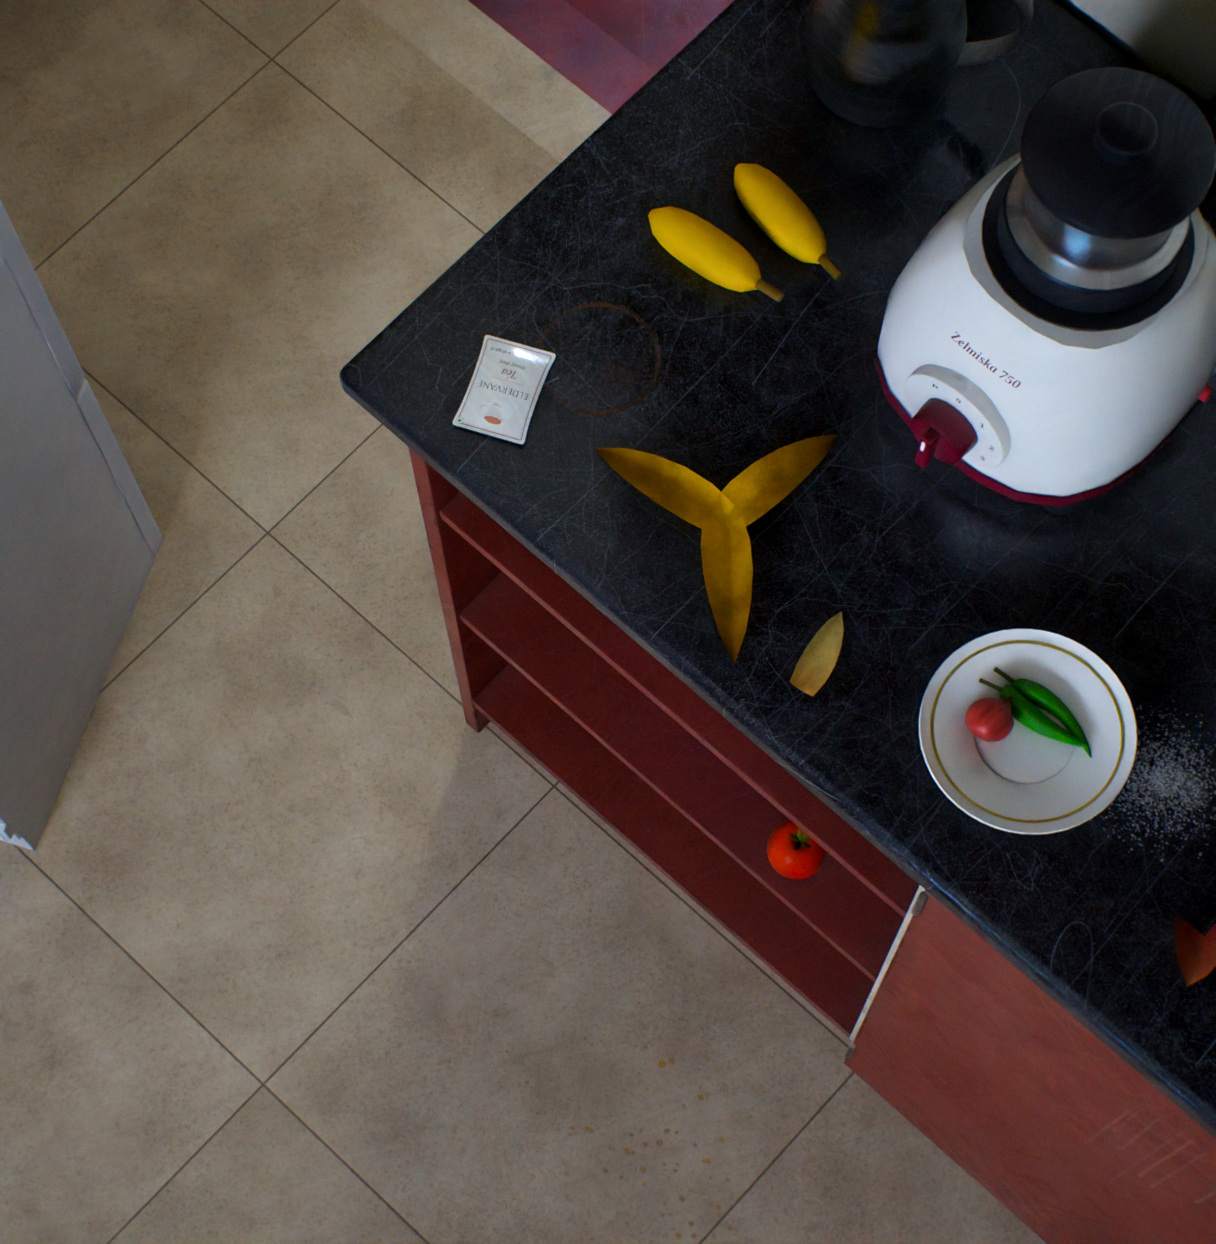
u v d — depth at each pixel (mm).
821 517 1623
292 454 2561
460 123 2694
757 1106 2324
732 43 1748
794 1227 2286
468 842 2416
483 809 2428
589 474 1636
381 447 2563
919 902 1633
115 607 2445
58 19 2747
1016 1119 1917
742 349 1666
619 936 2382
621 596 1606
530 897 2396
